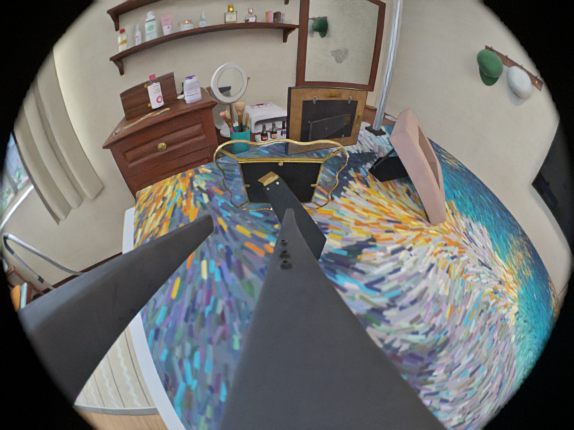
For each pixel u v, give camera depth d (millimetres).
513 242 291
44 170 323
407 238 308
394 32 322
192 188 375
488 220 348
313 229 257
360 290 247
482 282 231
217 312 220
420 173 286
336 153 215
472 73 527
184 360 169
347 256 284
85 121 479
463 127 799
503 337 135
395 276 259
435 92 867
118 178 812
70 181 483
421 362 164
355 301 236
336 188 387
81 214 737
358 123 463
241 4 502
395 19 284
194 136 601
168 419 102
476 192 433
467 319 190
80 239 809
